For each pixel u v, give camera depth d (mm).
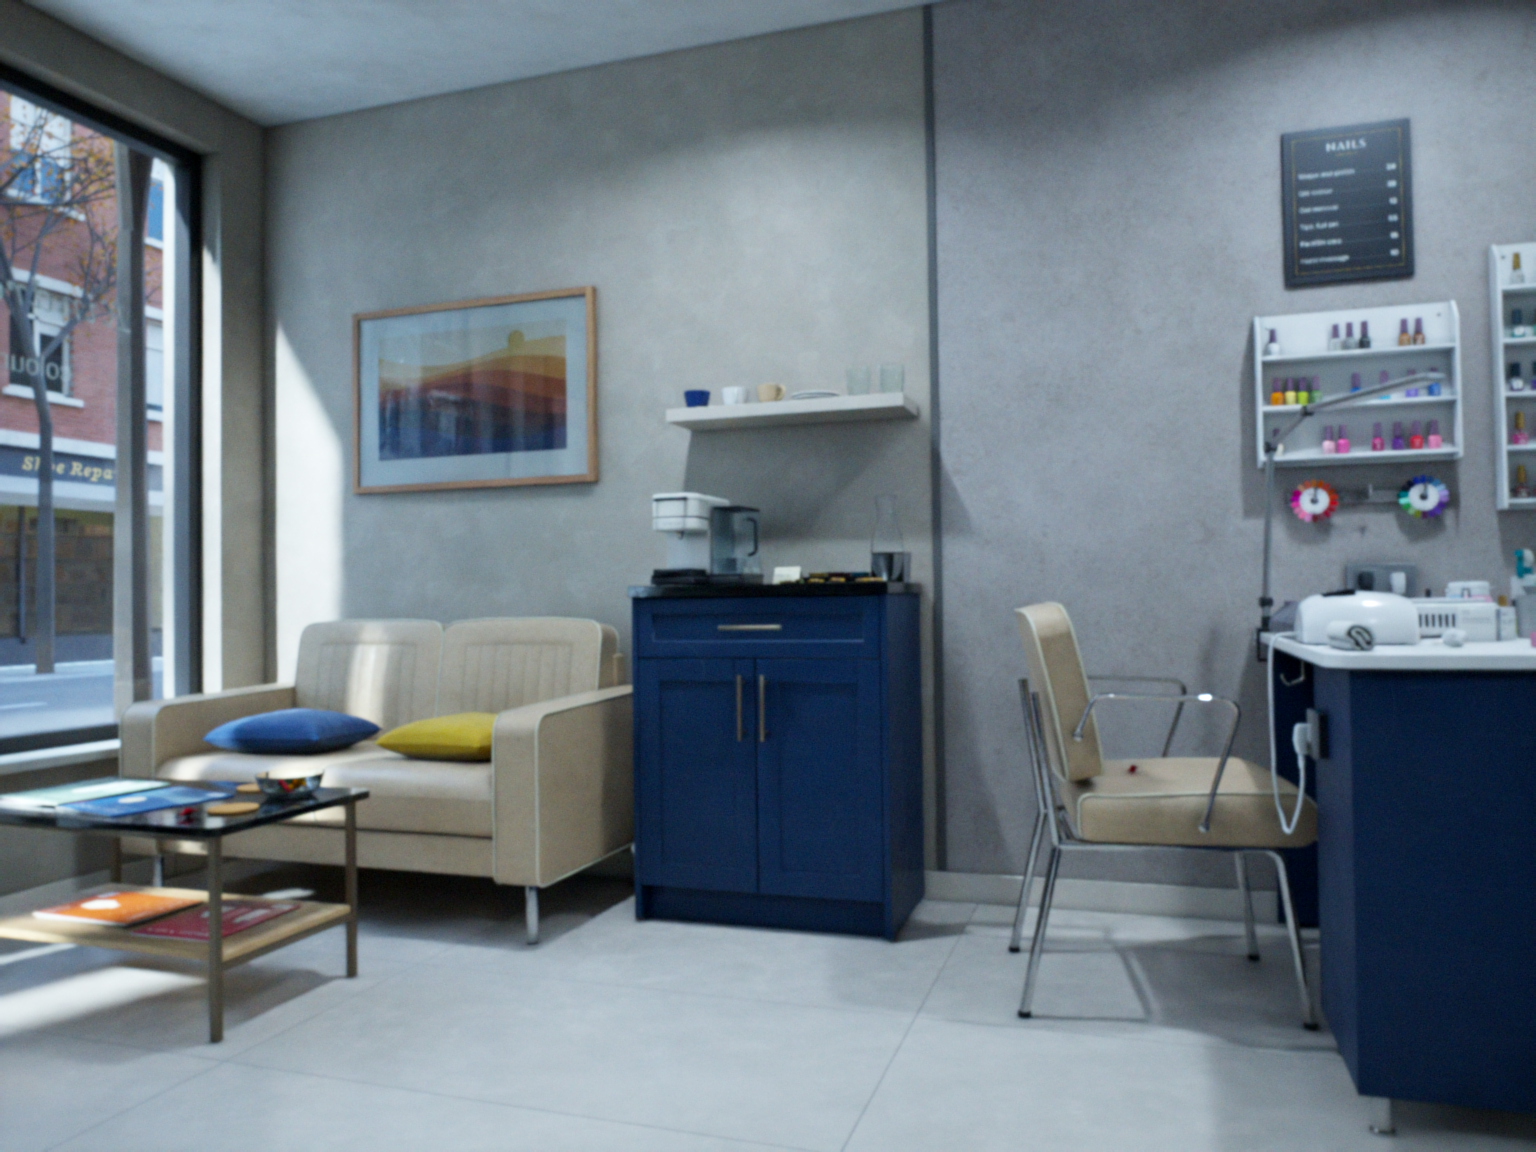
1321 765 2059
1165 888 2987
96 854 3316
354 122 3890
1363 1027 1740
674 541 3159
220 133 3825
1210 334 2987
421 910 3147
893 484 3256
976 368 3185
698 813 2958
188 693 3761
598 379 3567
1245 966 2570
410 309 3766
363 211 3870
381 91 3749
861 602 2821
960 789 3178
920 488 3230
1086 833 2247
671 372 3487
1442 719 1713
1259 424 2880
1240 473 2957
